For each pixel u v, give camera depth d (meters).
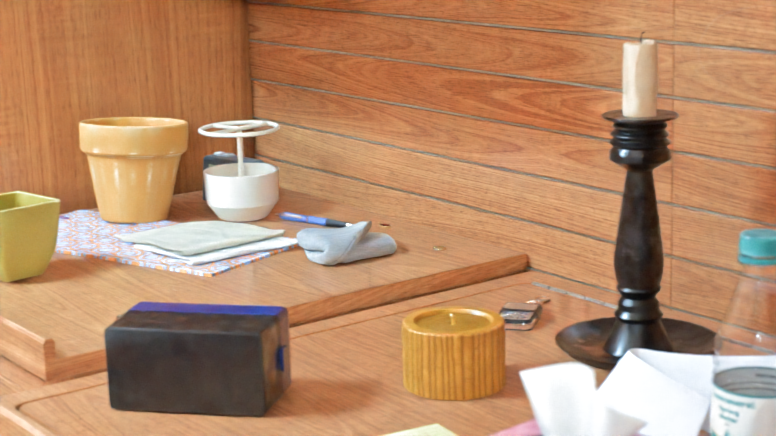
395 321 1.624
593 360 1.444
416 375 1.388
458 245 1.857
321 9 2.093
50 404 1.400
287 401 1.389
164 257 1.827
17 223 1.721
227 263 1.790
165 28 2.153
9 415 1.278
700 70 1.553
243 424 1.335
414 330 1.381
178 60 2.173
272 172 2.009
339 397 1.395
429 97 1.921
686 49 1.564
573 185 1.735
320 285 1.697
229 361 1.341
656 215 1.466
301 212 2.062
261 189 1.999
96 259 1.842
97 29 2.091
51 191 2.089
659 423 1.254
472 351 1.369
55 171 2.088
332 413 1.355
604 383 1.323
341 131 2.090
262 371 1.337
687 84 1.570
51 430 1.338
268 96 2.228
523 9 1.754
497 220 1.851
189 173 2.214
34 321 1.593
